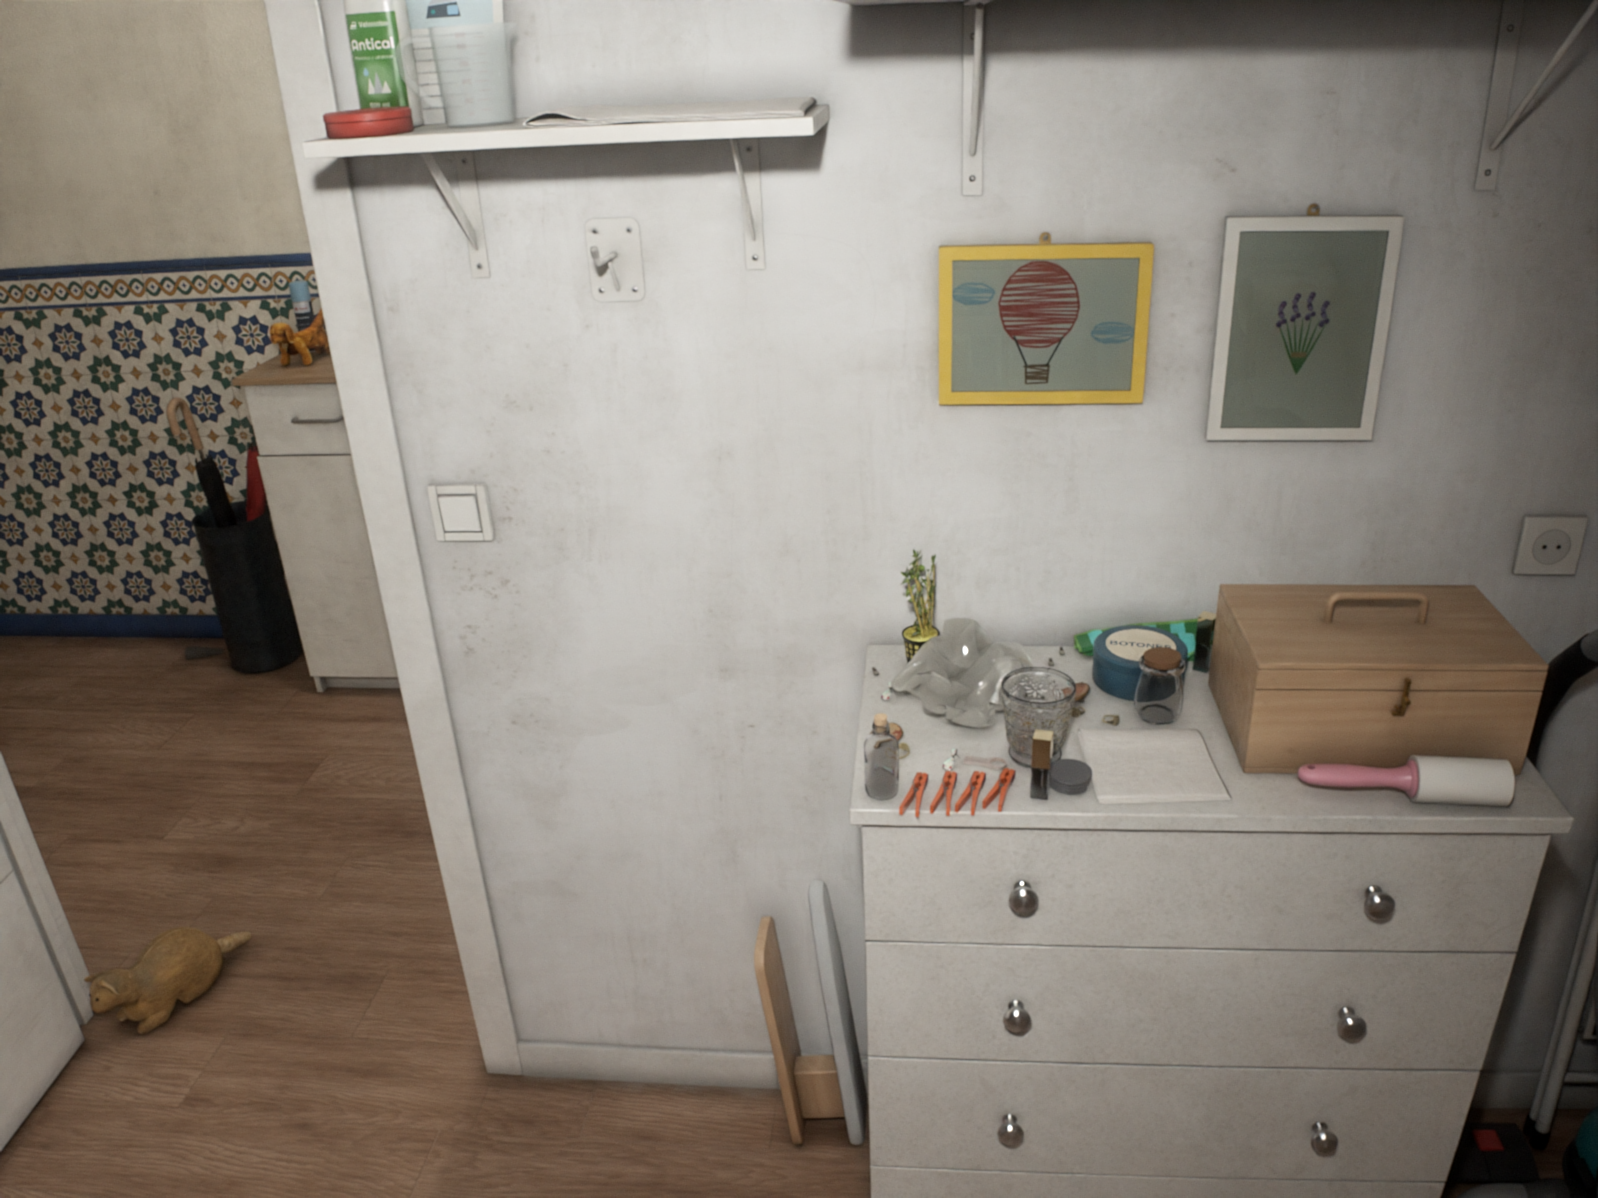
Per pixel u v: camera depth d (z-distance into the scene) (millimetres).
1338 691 1335
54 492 3688
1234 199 1428
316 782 3074
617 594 1737
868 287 1515
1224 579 1641
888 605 1705
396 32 1340
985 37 1377
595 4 1399
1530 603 1615
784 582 1704
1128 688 1542
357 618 3361
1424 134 1376
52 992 2176
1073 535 1634
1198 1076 1507
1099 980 1453
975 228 1472
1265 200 1425
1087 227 1459
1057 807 1349
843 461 1619
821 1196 1923
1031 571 1663
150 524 3705
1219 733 1471
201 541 3456
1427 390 1504
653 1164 1991
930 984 1479
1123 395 1532
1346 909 1375
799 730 1809
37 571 3821
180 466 3608
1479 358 1481
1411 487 1561
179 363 3463
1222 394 1519
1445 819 1297
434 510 1696
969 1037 1512
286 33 1431
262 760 3178
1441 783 1294
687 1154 2007
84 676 3649
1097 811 1338
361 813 2943
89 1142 2050
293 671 3629
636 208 1498
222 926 2573
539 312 1567
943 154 1438
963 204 1461
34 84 3146
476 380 1616
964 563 1667
